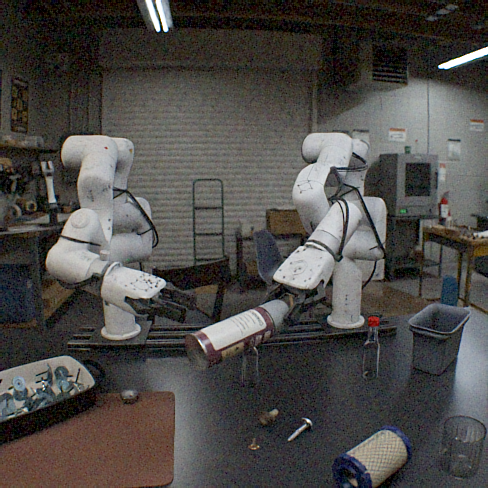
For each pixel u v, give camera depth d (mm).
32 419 686
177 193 4462
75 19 4083
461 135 5148
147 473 624
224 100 4490
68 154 896
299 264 802
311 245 826
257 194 4637
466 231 2992
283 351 1159
